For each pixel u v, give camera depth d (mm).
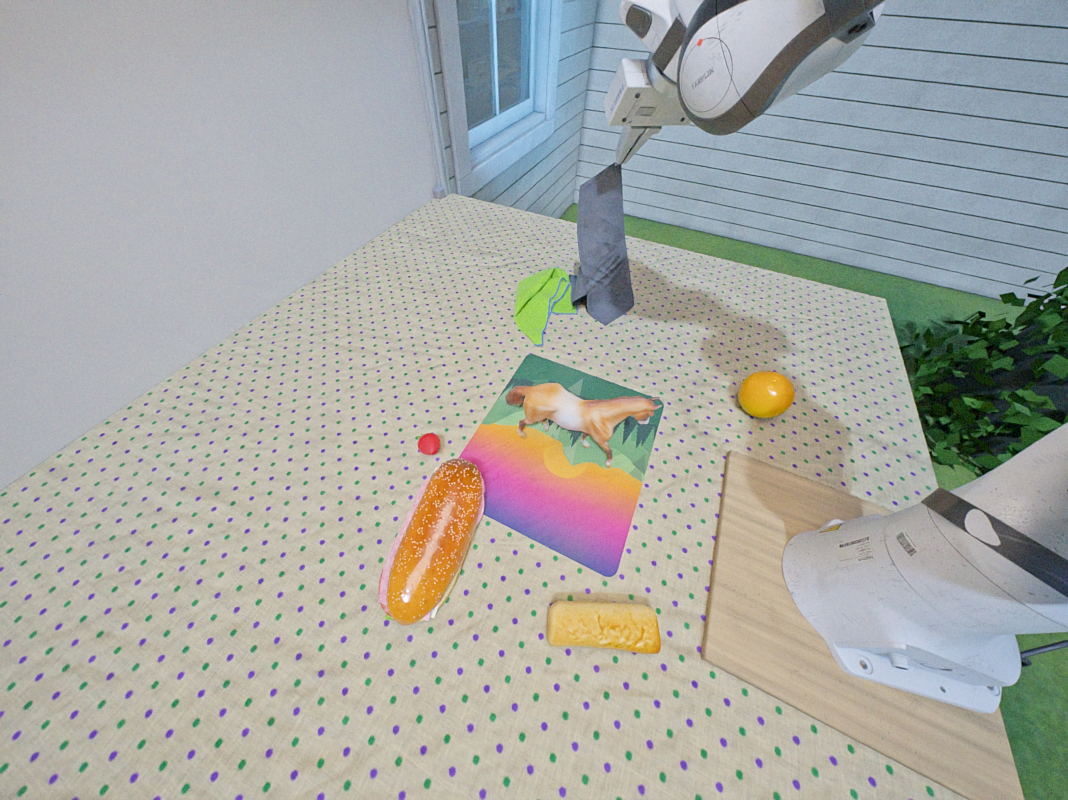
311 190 770
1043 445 263
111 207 512
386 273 871
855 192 2208
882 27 1731
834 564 390
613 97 450
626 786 341
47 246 472
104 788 333
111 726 360
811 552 426
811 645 402
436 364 683
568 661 400
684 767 349
